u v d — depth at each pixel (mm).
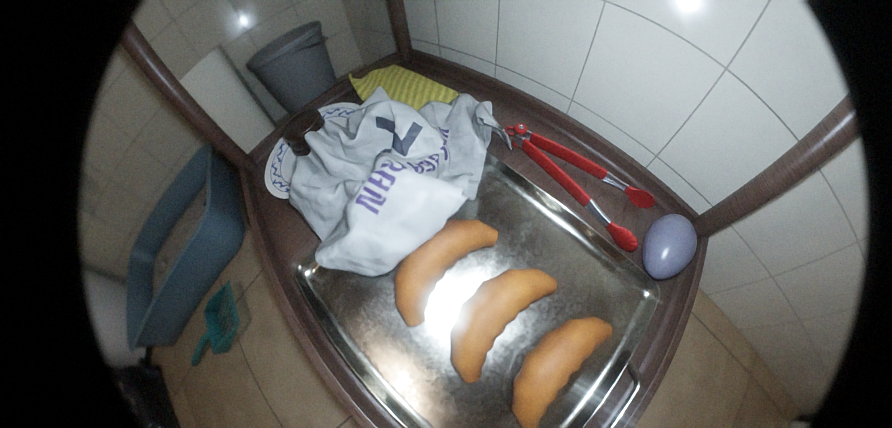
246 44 307
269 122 365
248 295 297
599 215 211
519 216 226
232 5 207
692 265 184
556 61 255
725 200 154
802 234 94
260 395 215
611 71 211
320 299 185
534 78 302
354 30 517
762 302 176
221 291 265
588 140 265
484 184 243
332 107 303
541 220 223
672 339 146
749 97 101
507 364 164
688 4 93
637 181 245
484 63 344
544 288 169
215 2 166
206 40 209
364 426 122
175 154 279
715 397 192
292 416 210
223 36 241
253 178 263
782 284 135
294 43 291
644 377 143
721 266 233
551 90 298
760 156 119
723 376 207
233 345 248
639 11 135
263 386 225
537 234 217
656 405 214
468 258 207
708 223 178
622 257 189
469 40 322
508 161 261
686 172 216
